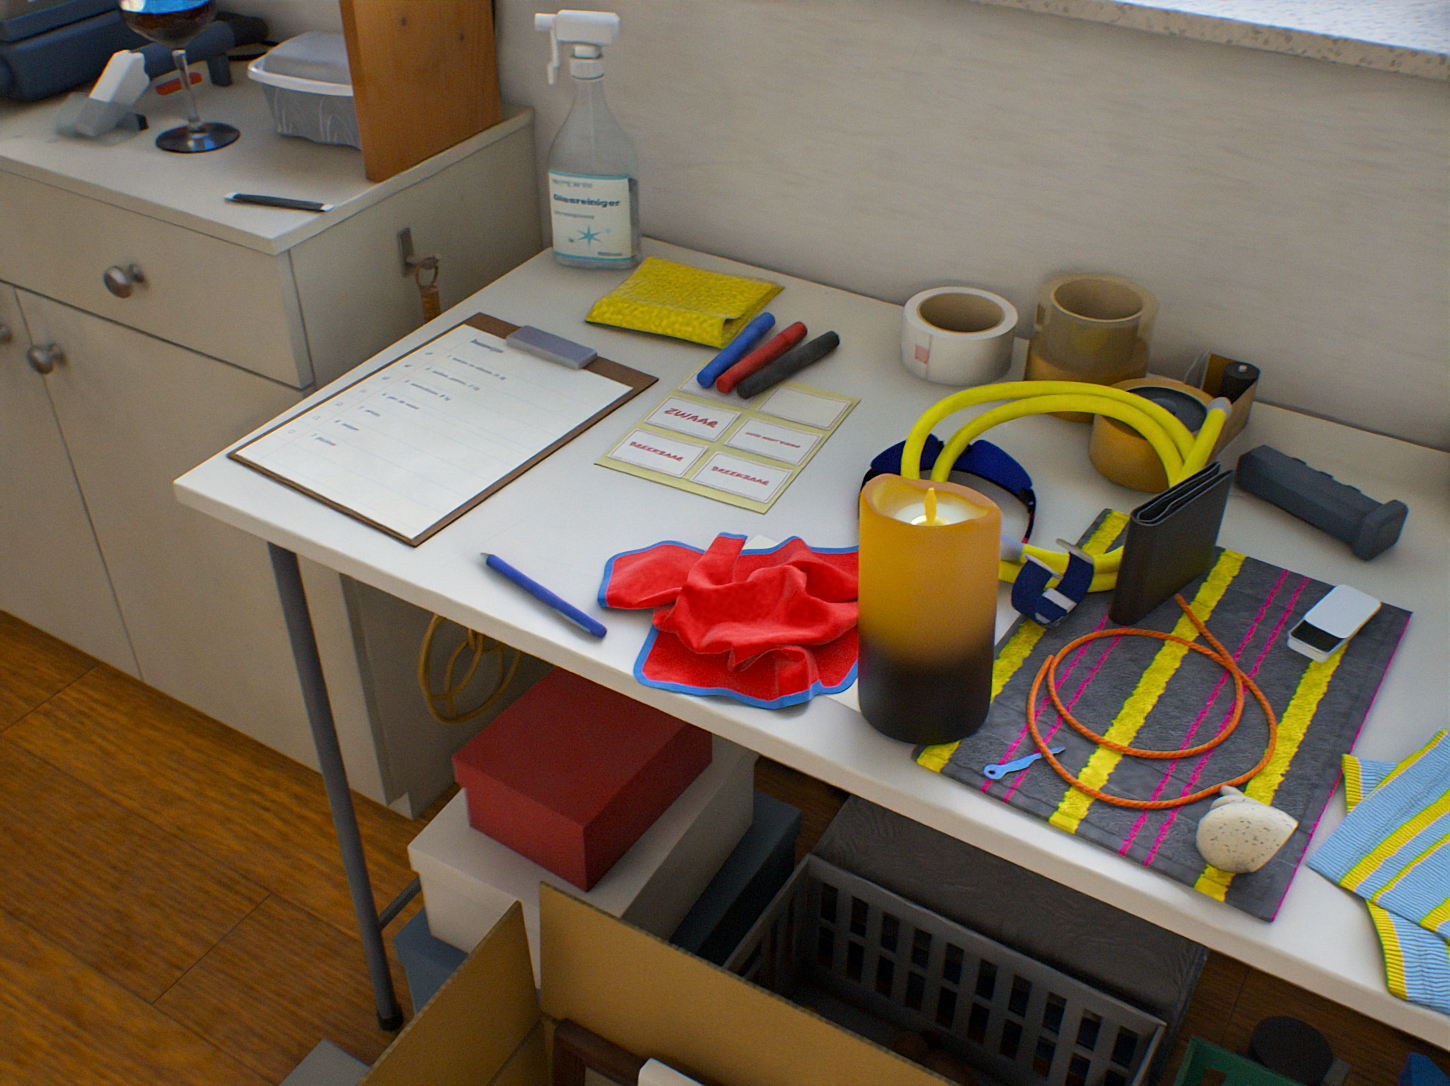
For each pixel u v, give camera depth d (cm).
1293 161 120.8
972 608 88.3
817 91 141.1
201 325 147.2
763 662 100.7
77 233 150.3
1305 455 122.3
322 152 150.1
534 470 120.6
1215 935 83.5
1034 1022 149.3
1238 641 102.4
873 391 130.8
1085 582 104.4
